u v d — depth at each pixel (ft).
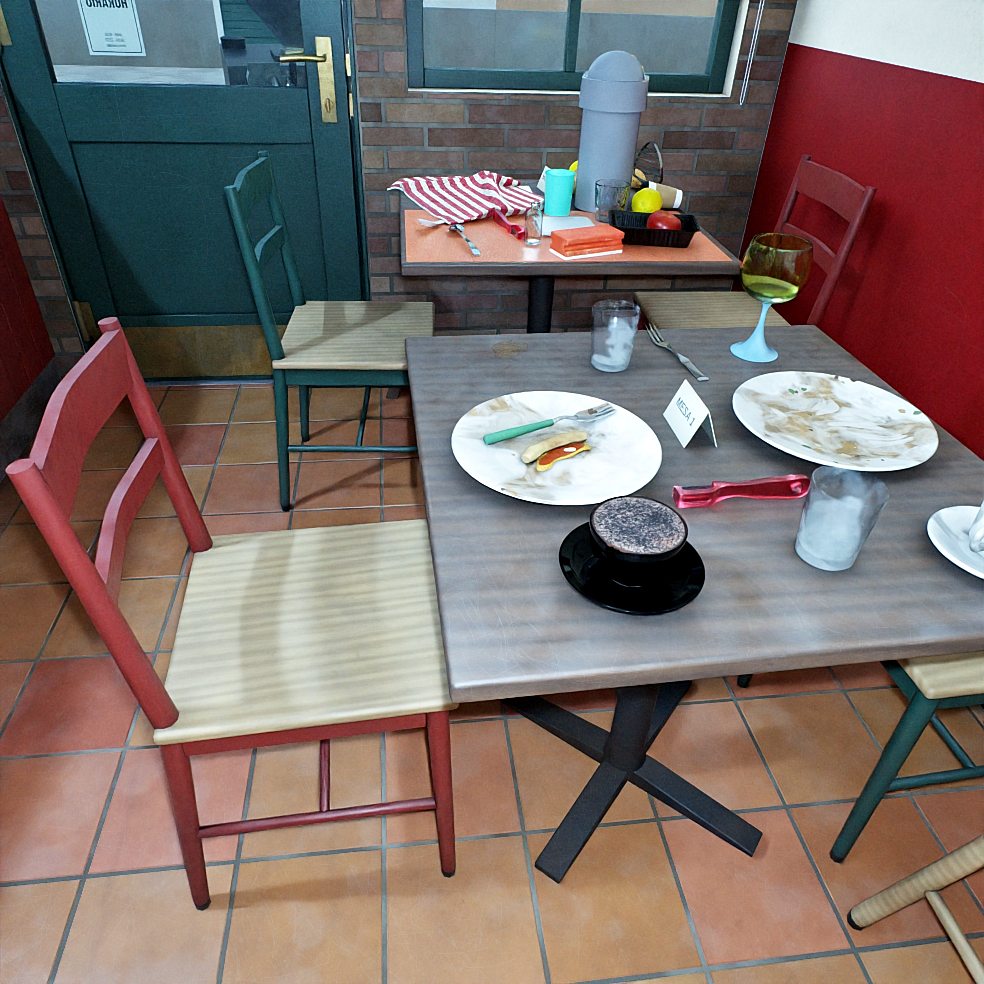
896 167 5.847
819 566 2.622
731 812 4.398
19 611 5.670
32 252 7.620
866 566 2.631
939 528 2.748
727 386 3.734
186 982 3.671
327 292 8.319
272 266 8.077
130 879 4.068
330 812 3.696
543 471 3.006
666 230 5.428
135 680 2.904
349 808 3.721
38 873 4.078
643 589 2.452
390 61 7.010
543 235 5.658
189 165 7.396
